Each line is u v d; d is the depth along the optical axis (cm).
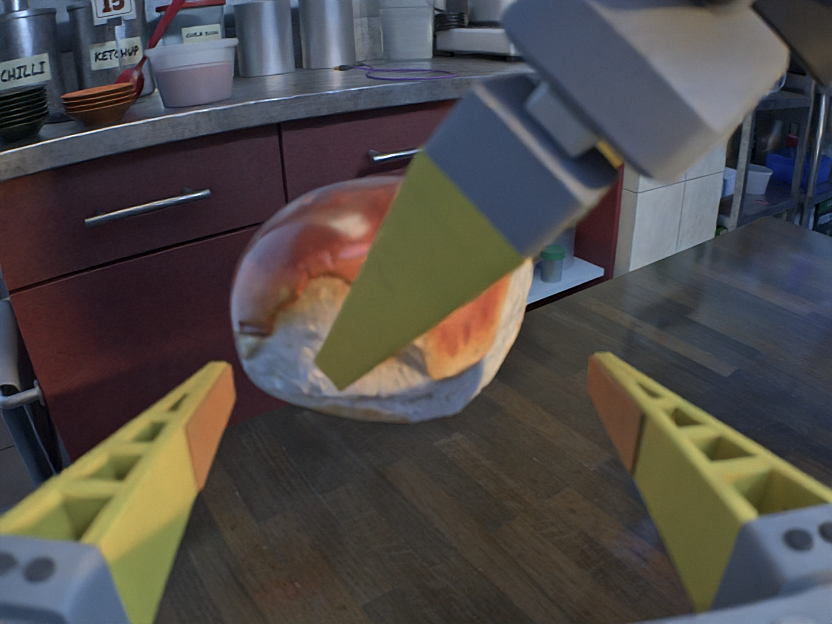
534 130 7.9
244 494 33.5
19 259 62.1
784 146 247.7
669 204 136.9
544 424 38.7
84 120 61.5
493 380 43.4
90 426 74.6
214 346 81.7
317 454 36.7
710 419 10.3
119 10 72.8
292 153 78.0
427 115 87.8
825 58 8.7
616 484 33.4
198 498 33.1
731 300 53.7
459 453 36.5
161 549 8.9
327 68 105.8
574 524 30.9
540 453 36.2
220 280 78.7
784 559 6.5
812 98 158.6
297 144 77.9
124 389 75.8
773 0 8.1
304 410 40.7
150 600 8.2
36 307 65.2
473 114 7.7
